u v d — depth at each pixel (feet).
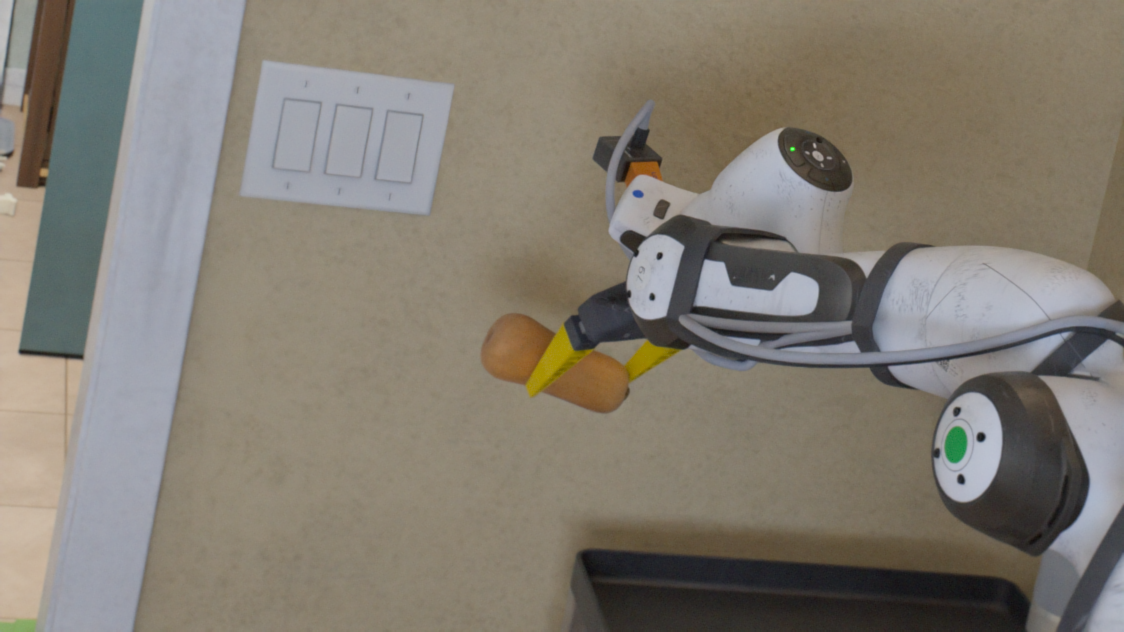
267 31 7.445
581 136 7.799
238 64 7.447
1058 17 8.148
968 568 8.580
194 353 7.635
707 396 8.145
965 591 8.237
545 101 7.737
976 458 5.157
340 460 7.852
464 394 7.910
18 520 13.557
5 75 20.221
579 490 8.104
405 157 7.631
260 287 7.639
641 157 7.020
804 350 6.386
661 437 8.137
